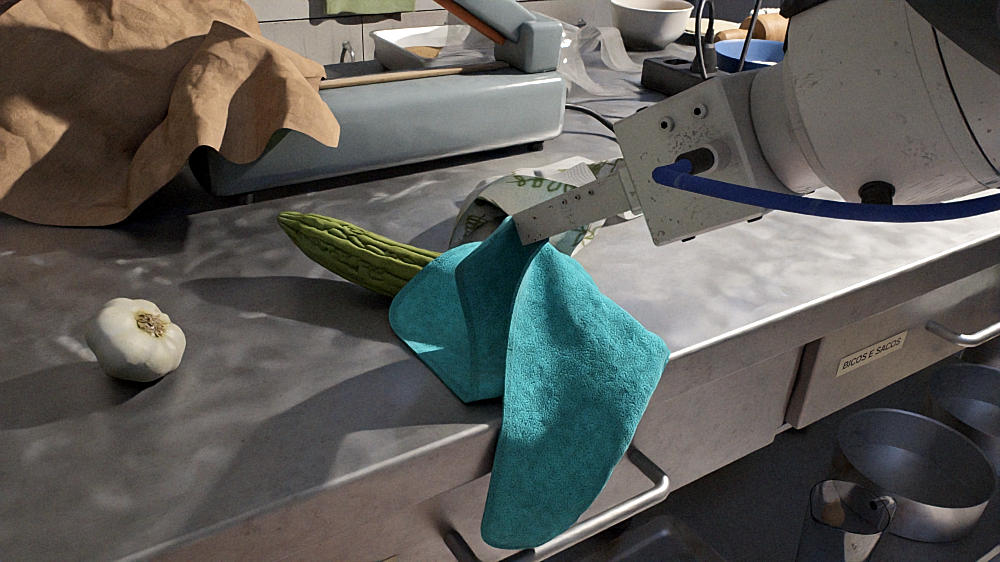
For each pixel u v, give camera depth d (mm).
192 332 461
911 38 245
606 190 366
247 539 345
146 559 321
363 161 652
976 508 1152
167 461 368
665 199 321
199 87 580
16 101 574
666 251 583
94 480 355
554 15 2370
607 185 365
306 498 354
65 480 354
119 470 361
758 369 566
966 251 618
